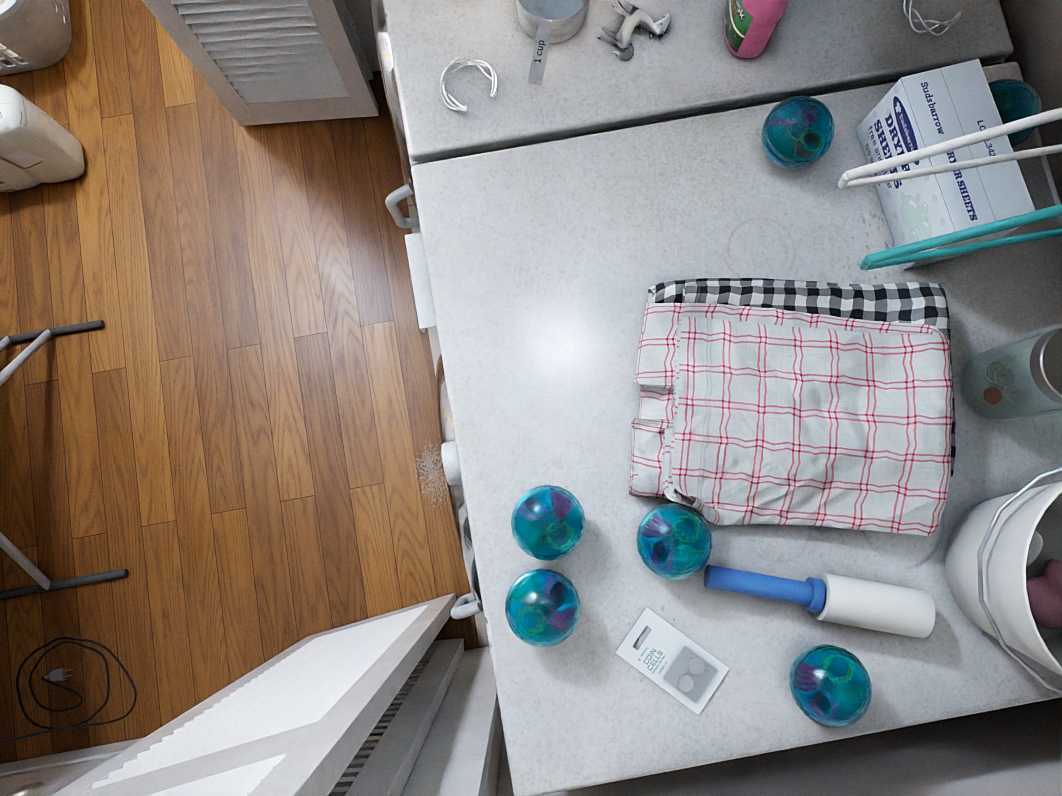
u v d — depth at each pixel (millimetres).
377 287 1829
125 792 710
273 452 1770
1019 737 889
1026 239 598
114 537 1744
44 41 1834
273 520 1746
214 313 1822
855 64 850
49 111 1906
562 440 789
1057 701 975
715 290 764
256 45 1565
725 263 816
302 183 1871
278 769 630
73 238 1854
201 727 936
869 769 876
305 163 1879
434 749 1023
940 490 720
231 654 1702
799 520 752
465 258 820
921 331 748
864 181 606
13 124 1617
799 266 815
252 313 1822
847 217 823
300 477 1761
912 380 728
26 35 1777
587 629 760
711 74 850
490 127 843
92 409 1789
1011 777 796
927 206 743
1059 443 784
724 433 738
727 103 852
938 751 891
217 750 789
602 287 814
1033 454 782
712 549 771
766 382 742
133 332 1817
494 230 824
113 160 1885
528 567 769
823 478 739
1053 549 763
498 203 829
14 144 1666
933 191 728
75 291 1834
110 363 1806
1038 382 677
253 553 1735
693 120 842
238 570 1730
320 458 1767
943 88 733
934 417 713
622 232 823
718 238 821
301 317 1819
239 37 1535
